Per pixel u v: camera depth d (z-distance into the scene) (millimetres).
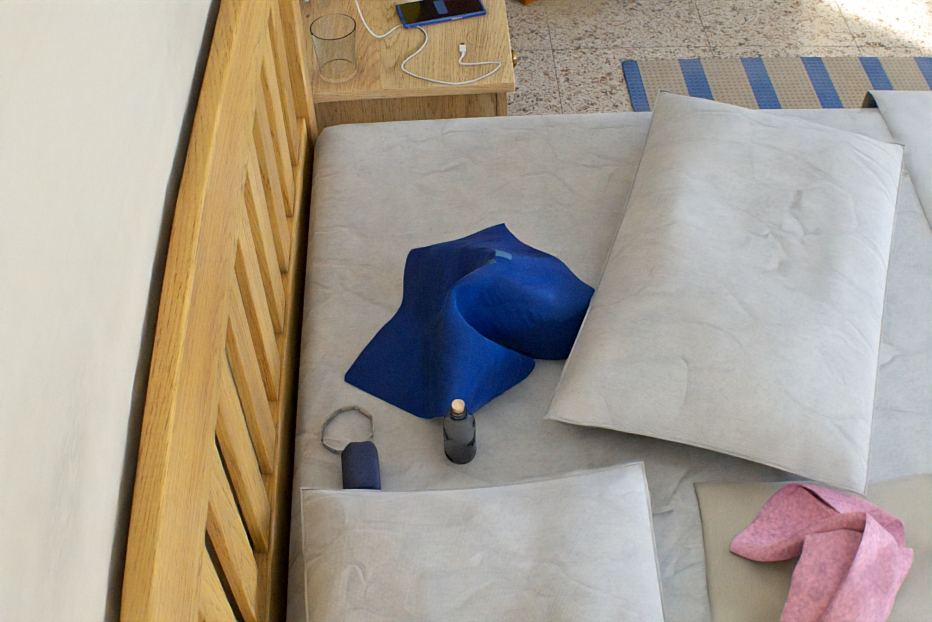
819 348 1402
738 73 2791
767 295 1456
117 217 907
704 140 1661
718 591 1308
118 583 849
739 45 2874
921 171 1756
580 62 2838
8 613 625
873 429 1449
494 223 1713
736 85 2760
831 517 1257
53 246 750
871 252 1521
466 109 1973
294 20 1720
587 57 2850
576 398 1408
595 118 1867
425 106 1965
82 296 809
